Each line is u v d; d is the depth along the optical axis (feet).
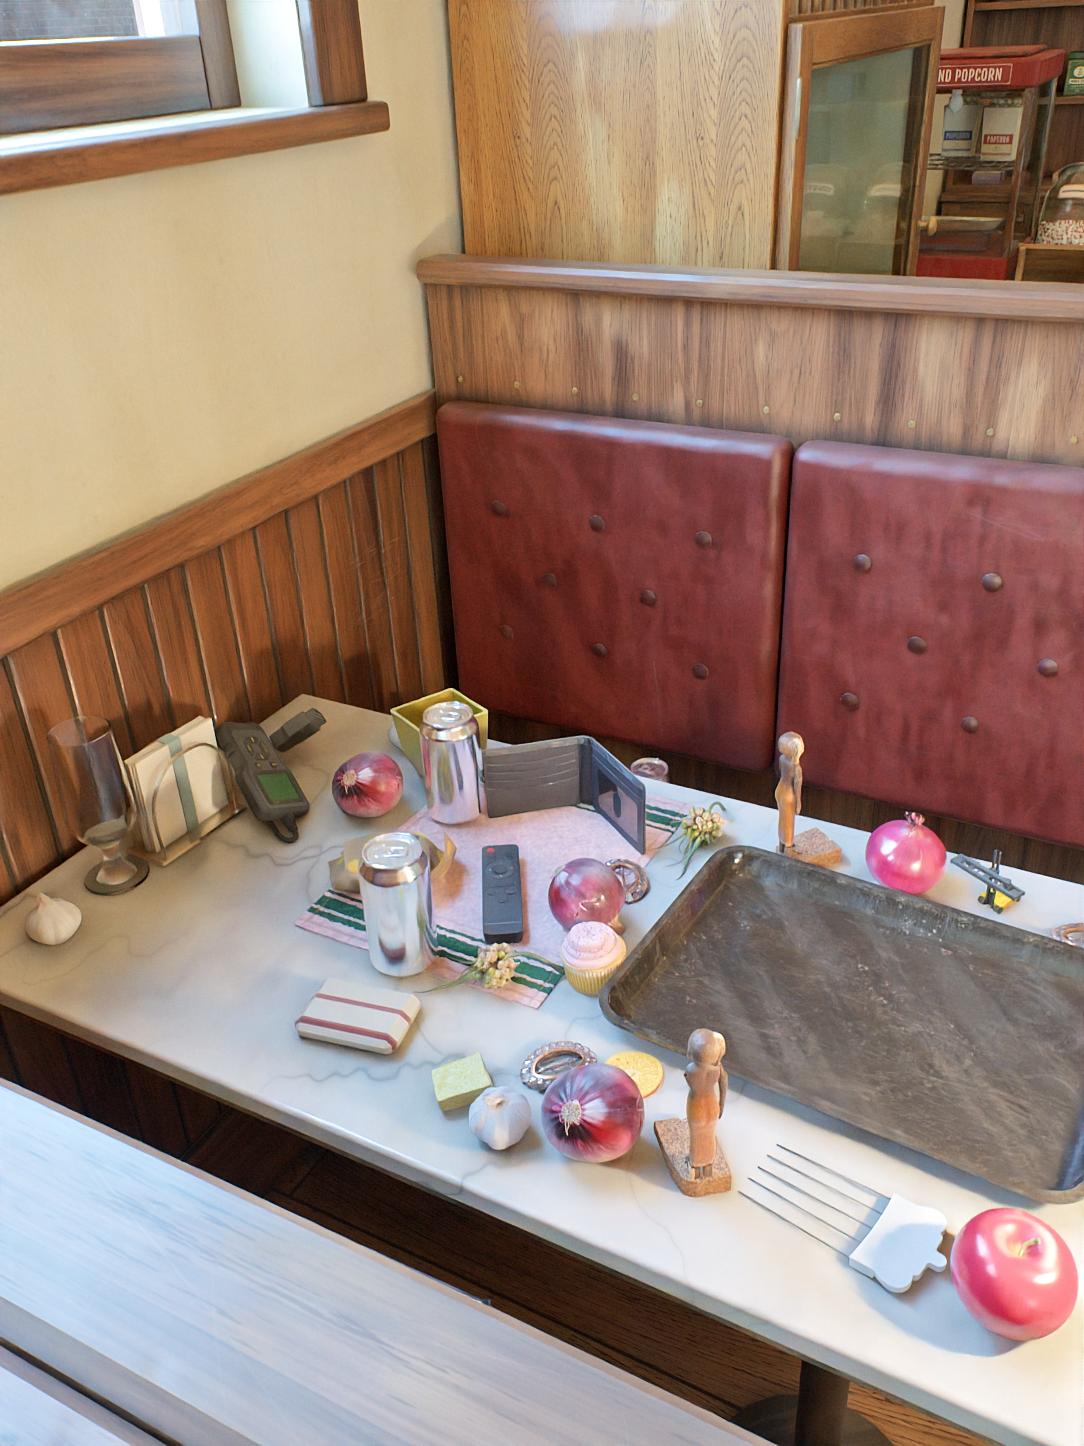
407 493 6.089
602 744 6.528
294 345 5.158
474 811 4.562
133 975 3.951
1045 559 4.800
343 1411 1.013
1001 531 4.830
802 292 4.887
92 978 3.947
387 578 6.087
